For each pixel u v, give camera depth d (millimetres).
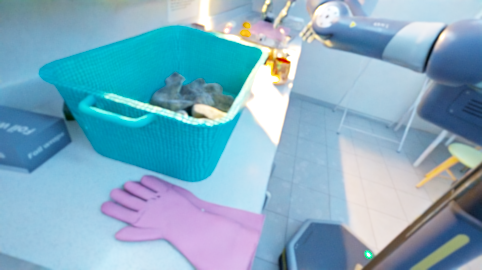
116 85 554
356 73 2561
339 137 2358
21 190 408
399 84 2514
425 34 384
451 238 600
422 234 660
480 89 349
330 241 1115
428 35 380
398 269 731
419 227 689
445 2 2064
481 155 1769
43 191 413
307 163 1924
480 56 329
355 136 2439
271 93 920
